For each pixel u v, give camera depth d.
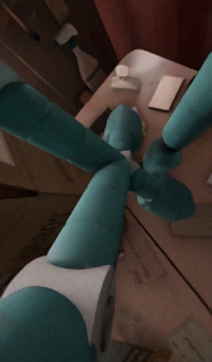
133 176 0.057
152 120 0.371
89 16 0.524
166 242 0.297
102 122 0.436
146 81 0.406
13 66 0.493
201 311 0.248
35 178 0.199
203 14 0.598
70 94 0.690
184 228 0.280
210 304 0.244
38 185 0.192
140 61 0.431
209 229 0.261
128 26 0.515
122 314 0.305
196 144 0.311
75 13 0.494
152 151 0.079
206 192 0.283
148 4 0.448
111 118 0.076
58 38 0.463
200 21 0.625
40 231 0.256
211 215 0.264
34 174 0.204
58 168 0.281
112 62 0.707
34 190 0.178
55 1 0.441
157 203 0.061
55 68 0.576
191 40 0.718
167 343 0.259
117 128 0.068
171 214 0.063
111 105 0.447
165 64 0.389
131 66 0.443
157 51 0.593
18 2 0.377
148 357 0.241
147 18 0.486
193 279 0.263
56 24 0.485
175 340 0.255
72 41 0.490
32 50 0.494
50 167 0.259
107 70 0.721
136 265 0.314
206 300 0.248
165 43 0.565
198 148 0.307
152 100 0.373
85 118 0.488
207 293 0.249
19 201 0.164
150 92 0.392
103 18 0.418
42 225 0.245
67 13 0.478
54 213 0.242
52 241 0.330
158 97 0.367
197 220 0.272
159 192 0.060
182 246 0.283
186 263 0.273
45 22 0.465
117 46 0.514
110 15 0.449
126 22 0.502
